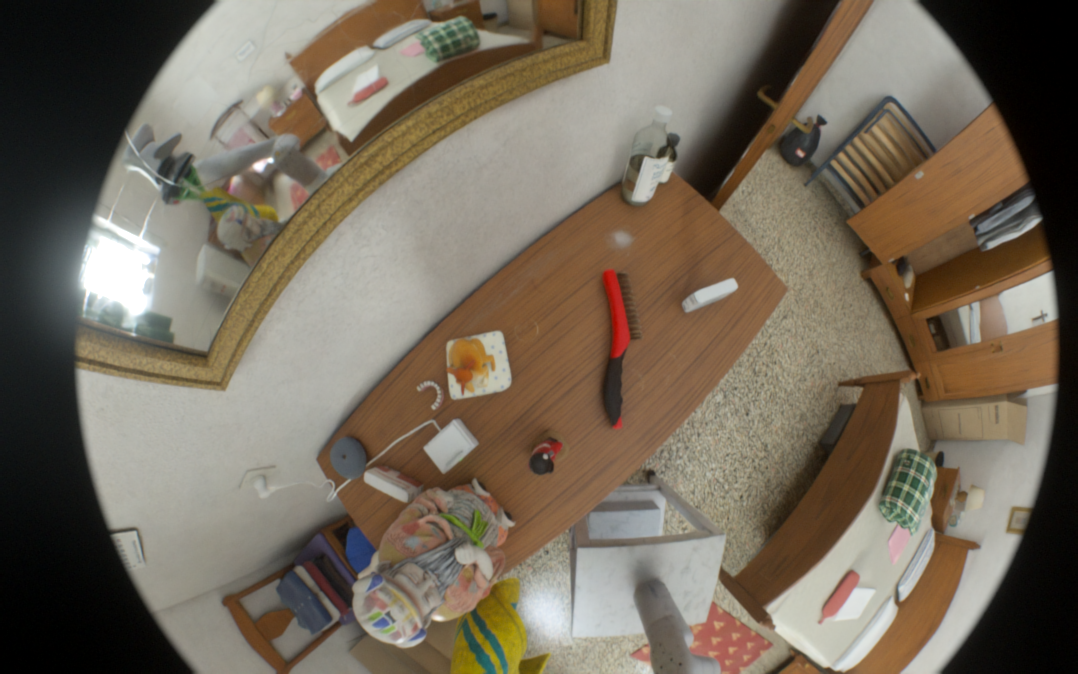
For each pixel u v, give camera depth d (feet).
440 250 1.233
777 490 3.915
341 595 1.998
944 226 1.743
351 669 1.567
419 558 0.730
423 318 1.573
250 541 1.236
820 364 4.303
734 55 1.136
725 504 3.905
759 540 3.754
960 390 2.420
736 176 1.946
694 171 2.948
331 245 0.730
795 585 2.203
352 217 0.723
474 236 1.344
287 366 0.885
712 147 2.610
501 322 1.699
